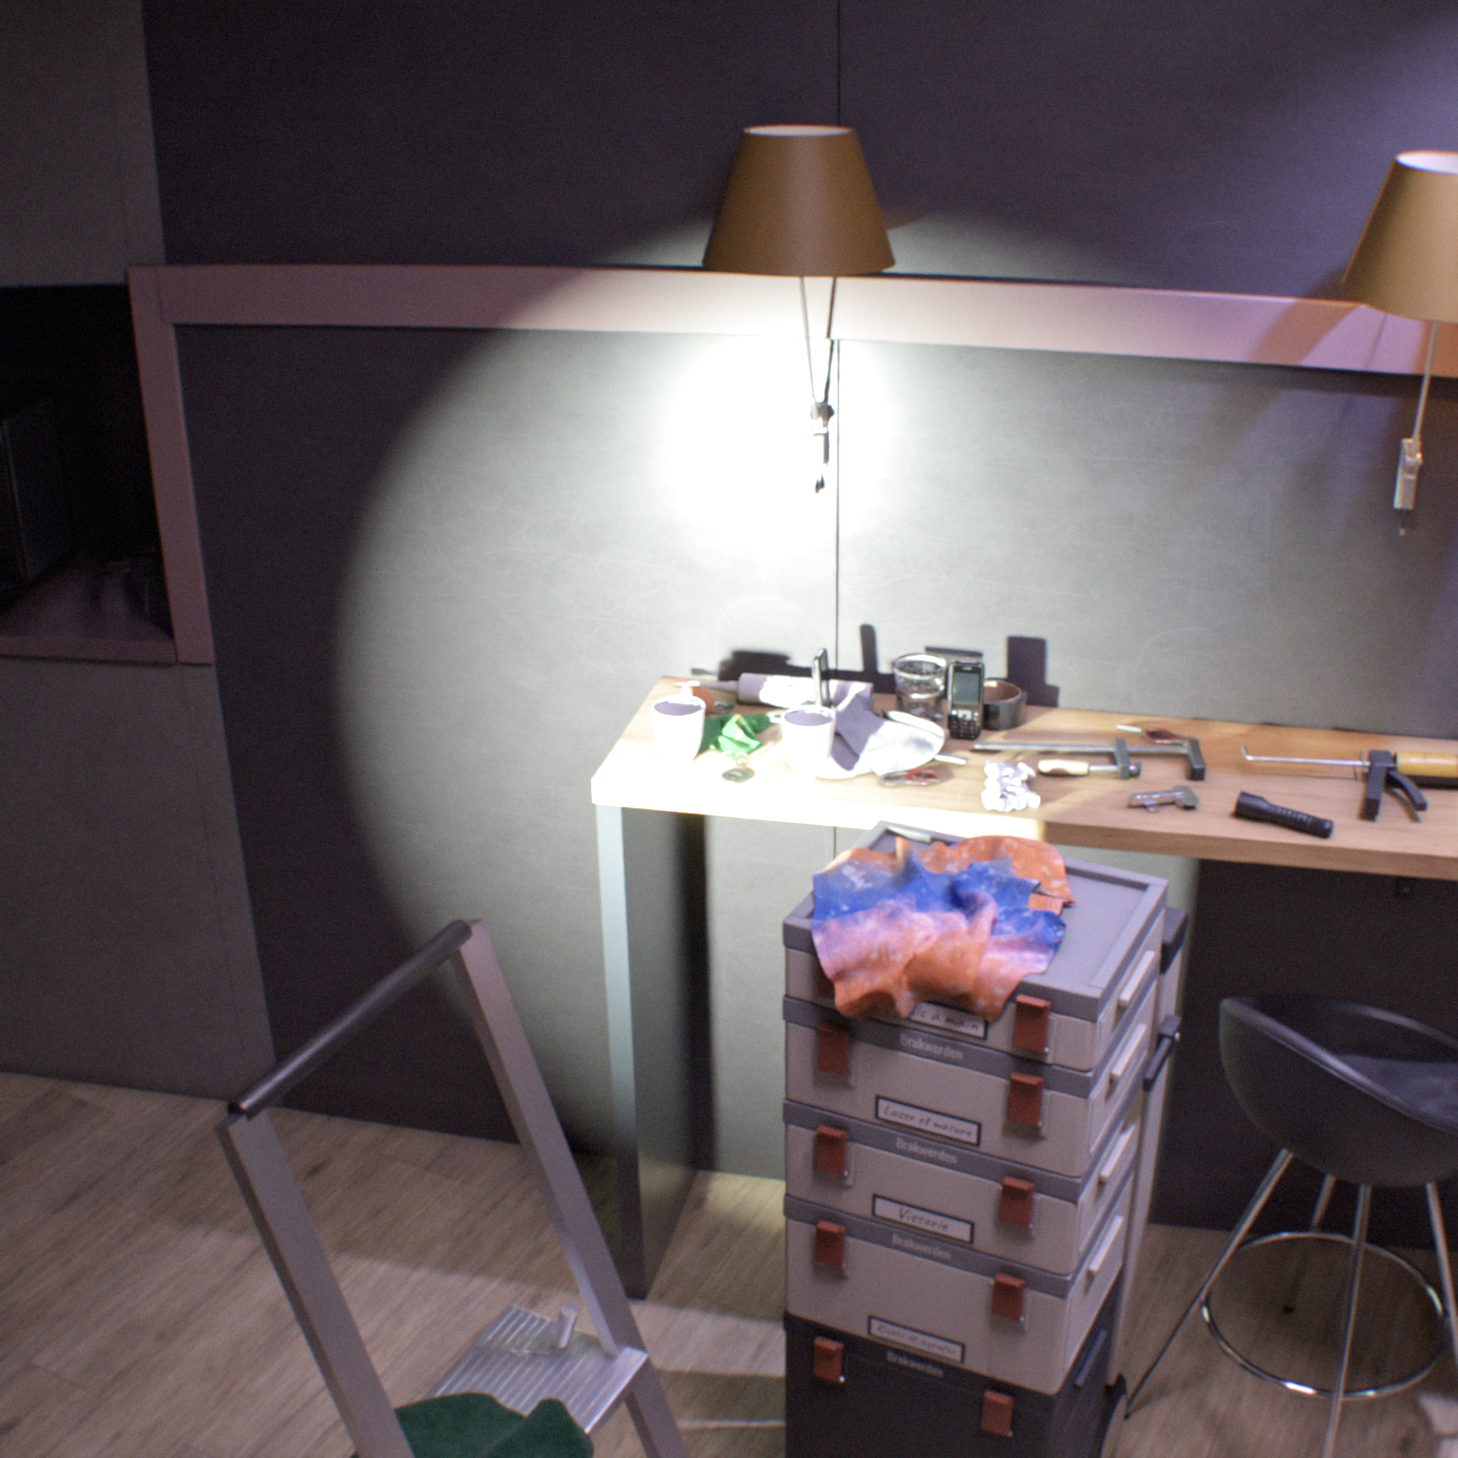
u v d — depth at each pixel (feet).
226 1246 11.204
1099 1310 8.305
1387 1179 8.073
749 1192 11.688
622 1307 7.200
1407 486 8.958
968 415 9.421
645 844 9.899
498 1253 11.172
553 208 9.443
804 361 9.496
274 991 12.090
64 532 12.122
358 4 9.194
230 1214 11.486
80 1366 10.199
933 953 7.149
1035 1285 7.596
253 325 10.099
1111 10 8.408
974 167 8.879
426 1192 11.708
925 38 8.663
